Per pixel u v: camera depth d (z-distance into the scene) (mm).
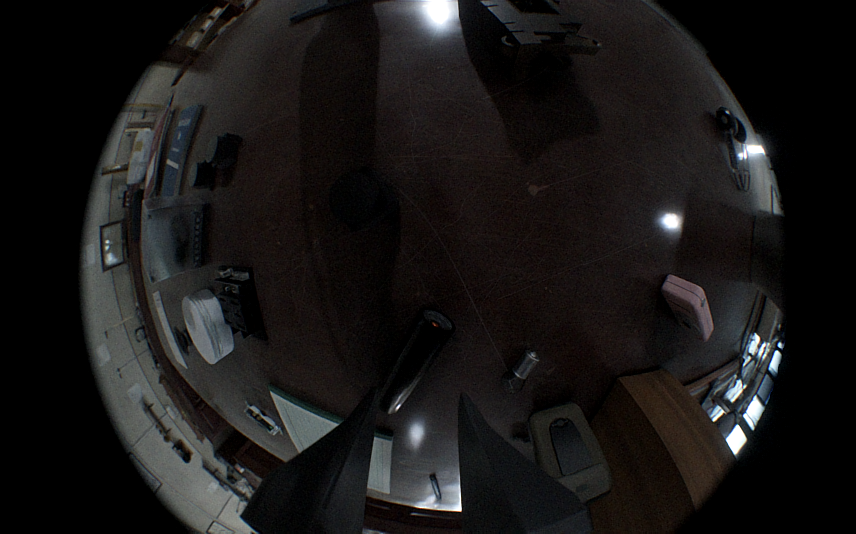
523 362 171
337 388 225
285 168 165
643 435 99
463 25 108
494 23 76
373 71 133
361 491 57
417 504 324
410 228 167
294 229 179
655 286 148
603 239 148
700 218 115
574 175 139
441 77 130
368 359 205
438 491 270
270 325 216
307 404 243
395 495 316
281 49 121
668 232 132
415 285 178
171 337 349
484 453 57
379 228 170
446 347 190
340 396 228
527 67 103
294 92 142
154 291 323
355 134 151
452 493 283
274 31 107
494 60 118
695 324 103
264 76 134
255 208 180
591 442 121
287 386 244
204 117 152
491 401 202
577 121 125
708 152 82
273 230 183
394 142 150
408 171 156
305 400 245
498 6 63
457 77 129
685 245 129
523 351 182
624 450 113
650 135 110
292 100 145
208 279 221
